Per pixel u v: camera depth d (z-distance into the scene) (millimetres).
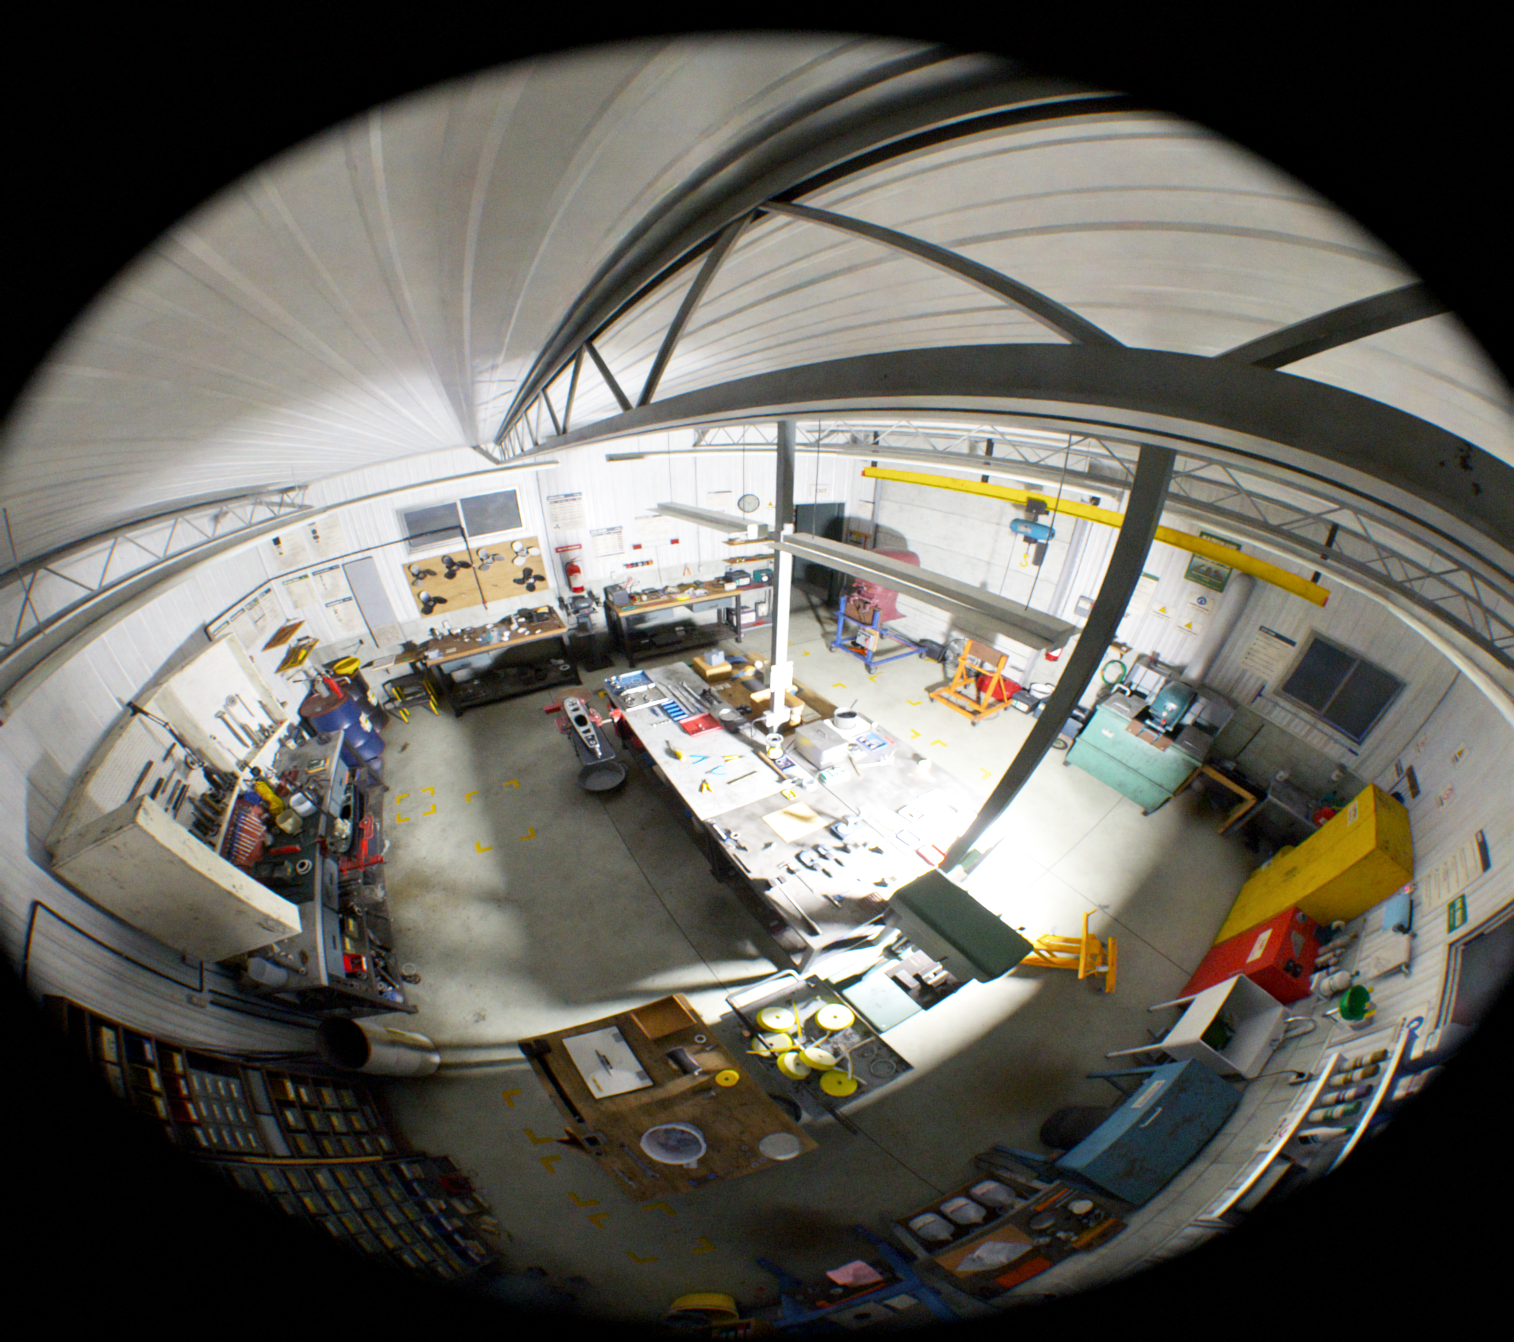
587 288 361
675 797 3346
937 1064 1534
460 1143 766
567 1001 1888
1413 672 1195
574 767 3776
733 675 3815
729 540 5584
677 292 416
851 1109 1308
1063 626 1046
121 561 807
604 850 2991
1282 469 80
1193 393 81
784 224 215
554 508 4222
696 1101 971
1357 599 1561
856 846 2110
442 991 1763
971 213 148
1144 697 3541
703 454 3304
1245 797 2604
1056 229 136
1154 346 348
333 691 3366
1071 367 112
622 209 164
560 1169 777
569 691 3789
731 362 959
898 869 2008
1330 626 1851
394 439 1545
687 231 213
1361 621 1577
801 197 135
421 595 3916
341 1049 913
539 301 377
